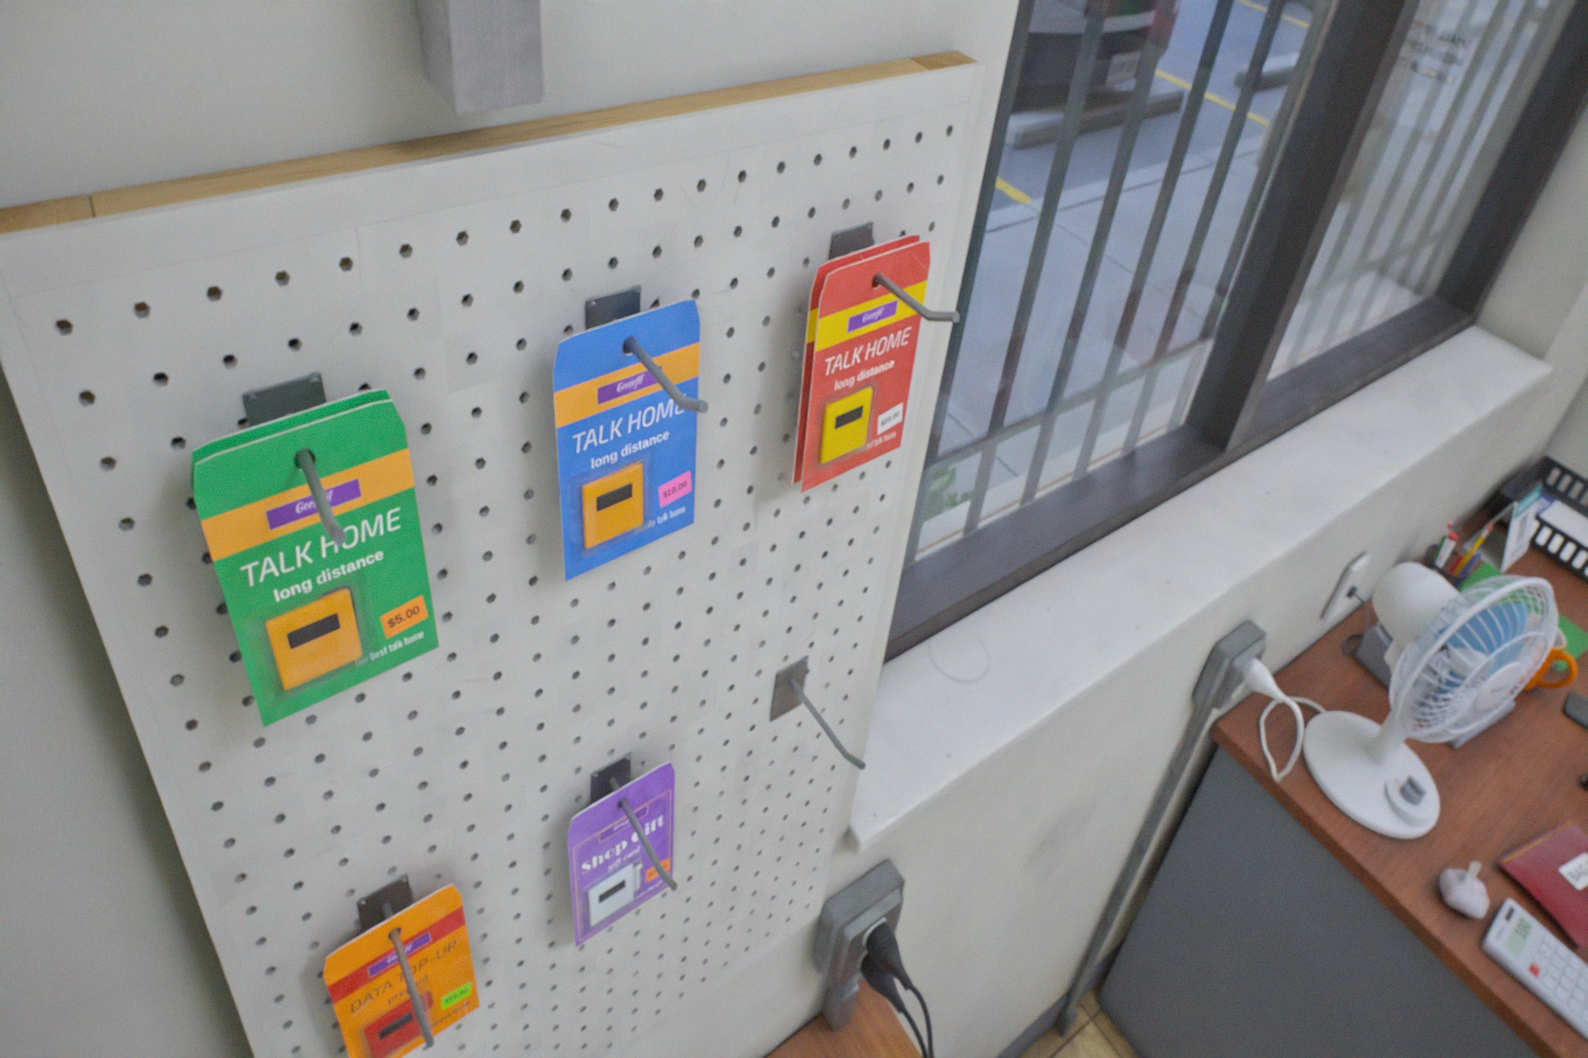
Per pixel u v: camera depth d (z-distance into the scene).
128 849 0.495
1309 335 1.884
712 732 0.713
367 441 0.404
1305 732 1.647
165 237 0.349
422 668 0.518
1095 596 1.271
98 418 0.365
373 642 0.454
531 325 0.458
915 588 1.209
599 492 0.503
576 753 0.630
